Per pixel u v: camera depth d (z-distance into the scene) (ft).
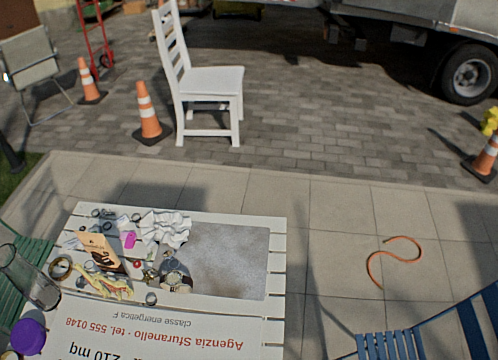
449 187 6.158
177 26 6.355
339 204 5.888
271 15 16.371
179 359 1.828
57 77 11.070
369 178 6.410
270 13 16.745
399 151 7.095
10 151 6.414
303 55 11.552
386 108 8.600
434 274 4.638
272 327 2.024
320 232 5.411
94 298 2.153
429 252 4.972
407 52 12.475
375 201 5.921
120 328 1.969
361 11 7.494
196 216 2.780
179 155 7.046
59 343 1.832
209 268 2.377
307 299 4.479
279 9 17.578
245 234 2.620
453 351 3.626
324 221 5.591
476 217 5.491
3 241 5.150
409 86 9.796
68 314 2.012
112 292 2.202
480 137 7.623
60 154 7.206
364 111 8.438
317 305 4.398
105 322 1.994
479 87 8.343
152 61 11.443
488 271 4.550
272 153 7.050
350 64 10.996
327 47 12.340
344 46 12.529
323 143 7.316
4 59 6.687
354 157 6.927
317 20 15.721
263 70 10.439
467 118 8.373
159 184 6.355
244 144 7.309
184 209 5.848
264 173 6.562
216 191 6.191
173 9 6.072
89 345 1.850
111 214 2.773
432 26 7.280
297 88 9.416
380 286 4.514
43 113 8.883
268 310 2.121
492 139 5.886
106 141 7.541
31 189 6.267
